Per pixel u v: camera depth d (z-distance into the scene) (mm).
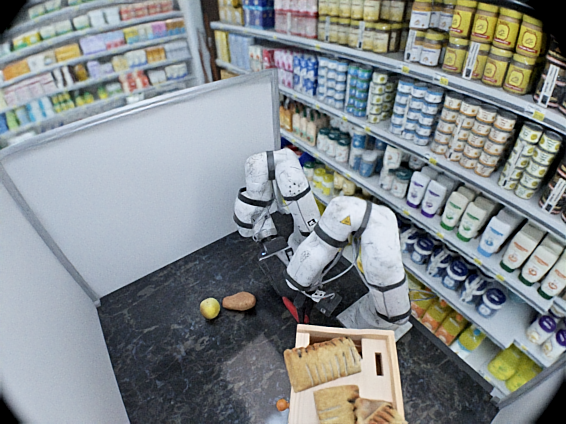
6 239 562
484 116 937
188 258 1192
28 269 613
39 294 612
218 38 2402
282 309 999
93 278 996
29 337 477
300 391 554
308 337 643
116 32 2956
